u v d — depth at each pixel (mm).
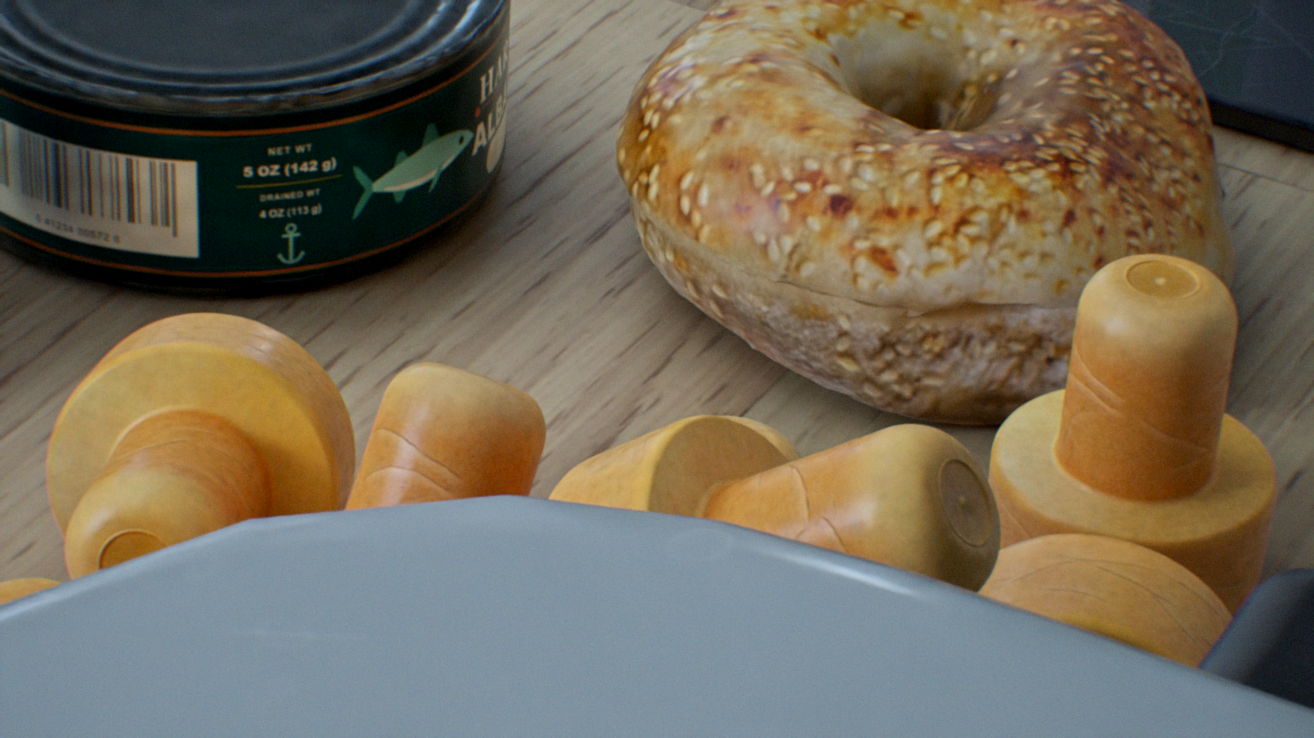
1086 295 429
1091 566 393
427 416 397
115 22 502
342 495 427
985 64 512
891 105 512
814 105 480
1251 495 436
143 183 485
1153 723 129
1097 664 132
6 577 441
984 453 475
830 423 479
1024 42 510
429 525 137
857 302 468
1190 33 569
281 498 424
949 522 348
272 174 485
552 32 570
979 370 471
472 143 508
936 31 515
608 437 474
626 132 494
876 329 469
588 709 128
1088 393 430
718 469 367
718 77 487
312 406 422
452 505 139
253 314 495
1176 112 503
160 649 129
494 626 131
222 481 408
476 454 396
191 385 420
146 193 486
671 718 127
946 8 517
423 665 129
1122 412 428
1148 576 393
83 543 400
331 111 483
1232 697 132
